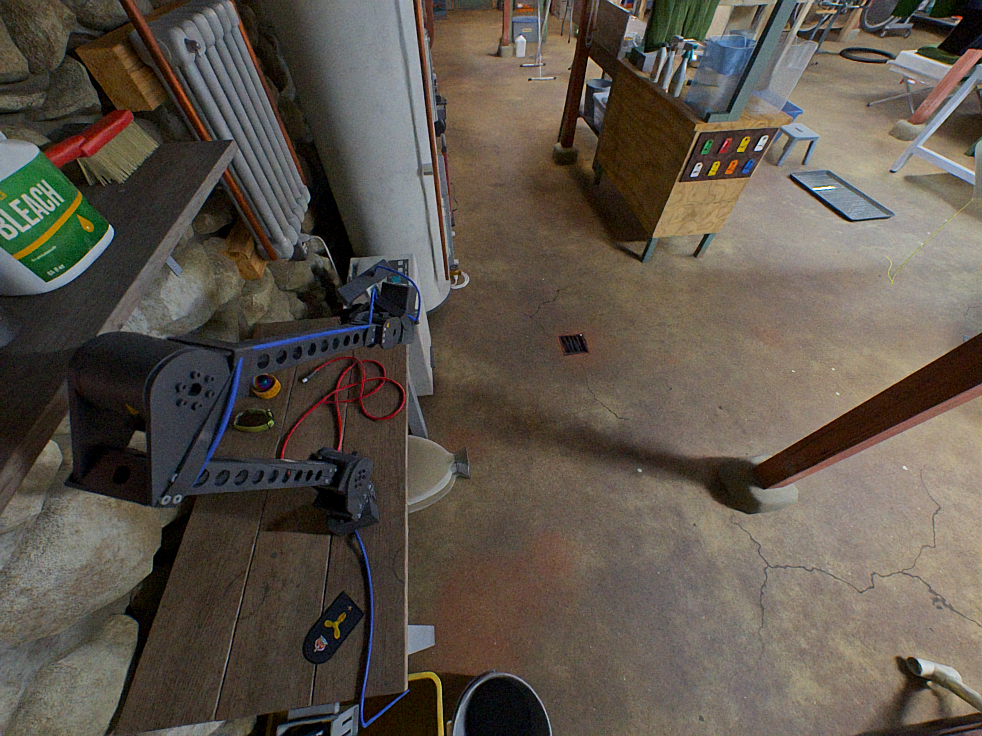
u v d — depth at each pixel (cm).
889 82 455.6
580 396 182.6
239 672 60.3
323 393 93.4
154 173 61.5
